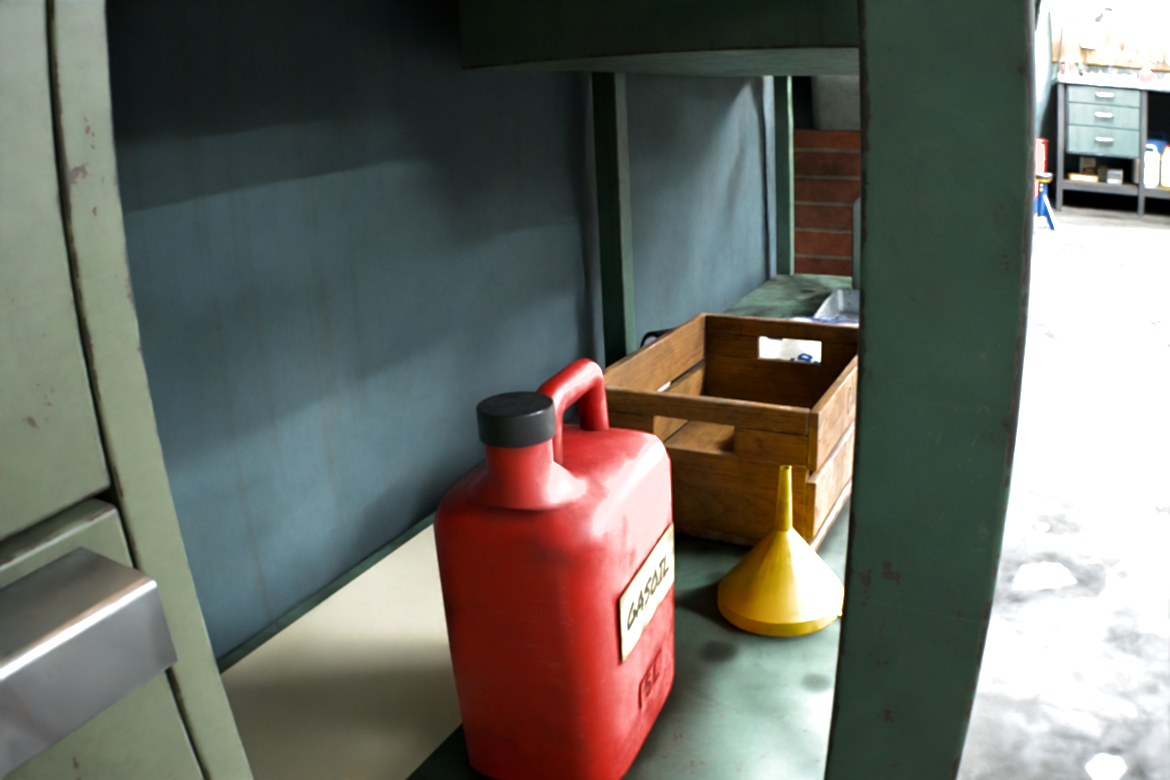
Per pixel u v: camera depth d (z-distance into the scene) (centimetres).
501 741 59.0
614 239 138.1
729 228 207.3
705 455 93.6
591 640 54.7
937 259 18.9
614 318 142.3
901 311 19.6
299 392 88.3
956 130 17.8
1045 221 459.8
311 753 63.9
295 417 88.1
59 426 19.3
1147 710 87.9
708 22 82.1
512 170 120.5
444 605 57.4
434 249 106.7
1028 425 177.1
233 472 80.8
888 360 20.1
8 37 16.3
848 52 83.9
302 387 88.6
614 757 59.0
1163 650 98.3
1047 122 607.3
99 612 17.3
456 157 108.5
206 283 75.5
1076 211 534.9
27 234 17.9
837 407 93.4
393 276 100.2
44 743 15.7
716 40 82.4
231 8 72.8
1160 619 105.0
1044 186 446.4
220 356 78.1
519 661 55.8
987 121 17.5
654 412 94.9
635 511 58.1
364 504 99.4
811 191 242.4
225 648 80.8
